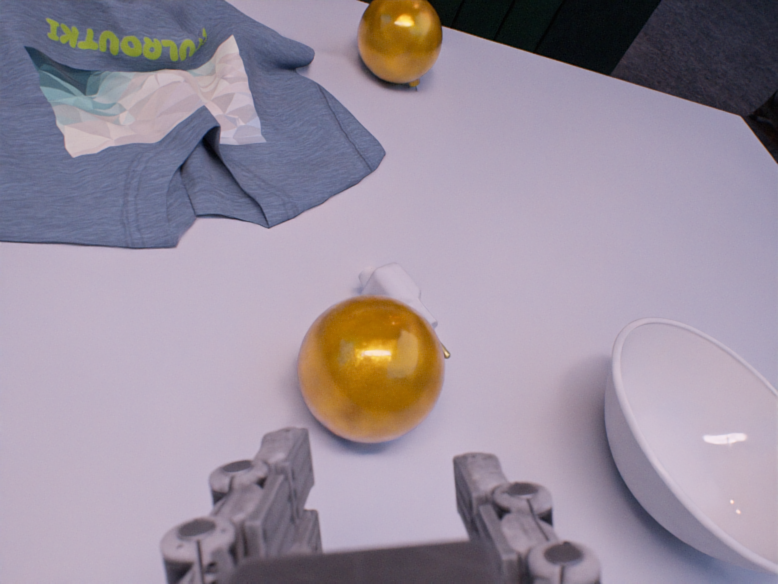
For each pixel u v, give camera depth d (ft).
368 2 3.156
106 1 1.305
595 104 2.172
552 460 1.148
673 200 1.937
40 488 0.823
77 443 0.875
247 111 1.399
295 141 1.445
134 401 0.941
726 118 2.529
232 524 0.451
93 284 1.040
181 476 0.897
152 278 1.088
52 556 0.781
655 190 1.936
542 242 1.558
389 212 1.422
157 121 1.265
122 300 1.040
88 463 0.864
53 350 0.946
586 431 1.221
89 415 0.904
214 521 0.444
